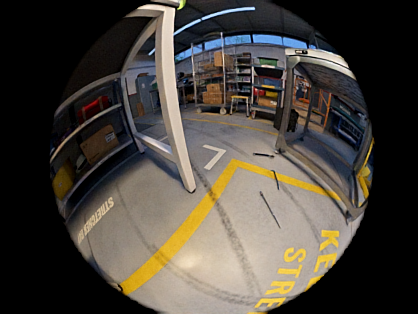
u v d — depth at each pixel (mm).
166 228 301
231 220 332
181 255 216
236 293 79
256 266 162
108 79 267
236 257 208
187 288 102
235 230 296
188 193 449
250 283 107
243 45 1899
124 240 201
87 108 274
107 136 558
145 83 2945
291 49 195
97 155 491
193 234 290
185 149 325
